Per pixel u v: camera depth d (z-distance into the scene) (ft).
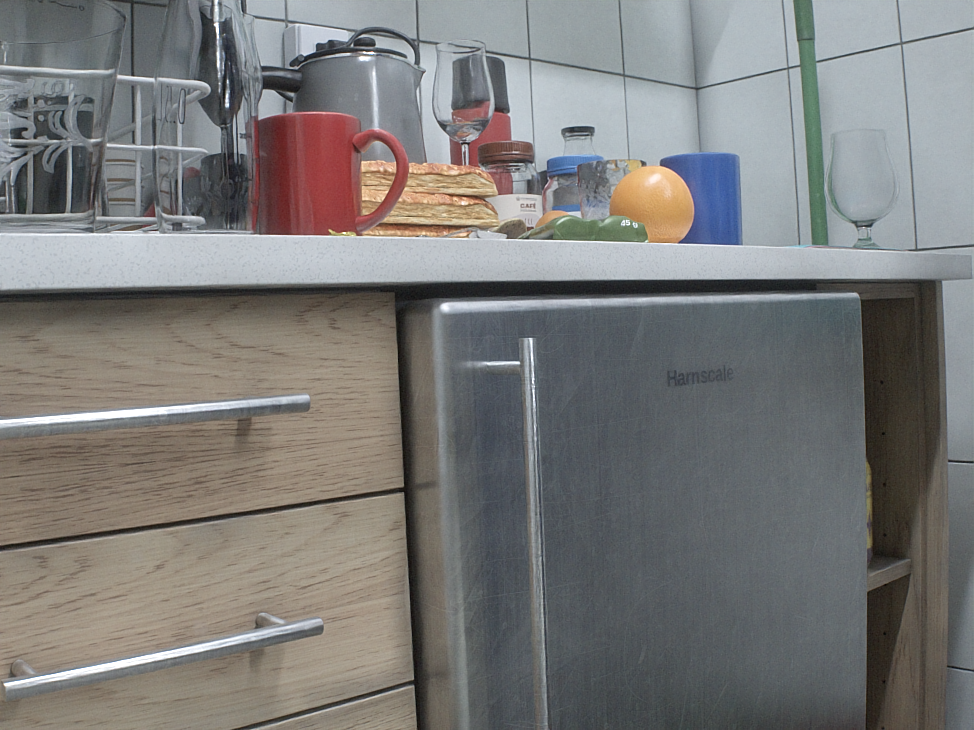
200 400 2.156
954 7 4.619
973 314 4.652
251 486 2.225
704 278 2.967
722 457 3.005
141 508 2.069
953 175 4.690
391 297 2.459
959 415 4.725
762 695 3.128
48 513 1.949
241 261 2.075
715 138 5.745
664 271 2.859
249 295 2.234
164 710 2.083
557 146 5.132
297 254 2.155
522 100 4.995
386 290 2.715
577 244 2.654
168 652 1.951
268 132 2.492
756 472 3.108
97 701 1.995
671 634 2.859
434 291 2.954
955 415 4.741
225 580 2.180
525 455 2.367
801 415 3.261
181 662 1.962
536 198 3.702
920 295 4.168
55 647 1.947
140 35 3.810
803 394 3.269
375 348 2.429
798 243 5.376
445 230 2.983
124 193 3.416
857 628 3.475
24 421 1.791
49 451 1.955
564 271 2.624
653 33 5.602
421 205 2.919
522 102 4.995
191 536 2.135
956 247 4.709
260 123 2.512
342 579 2.360
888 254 3.628
